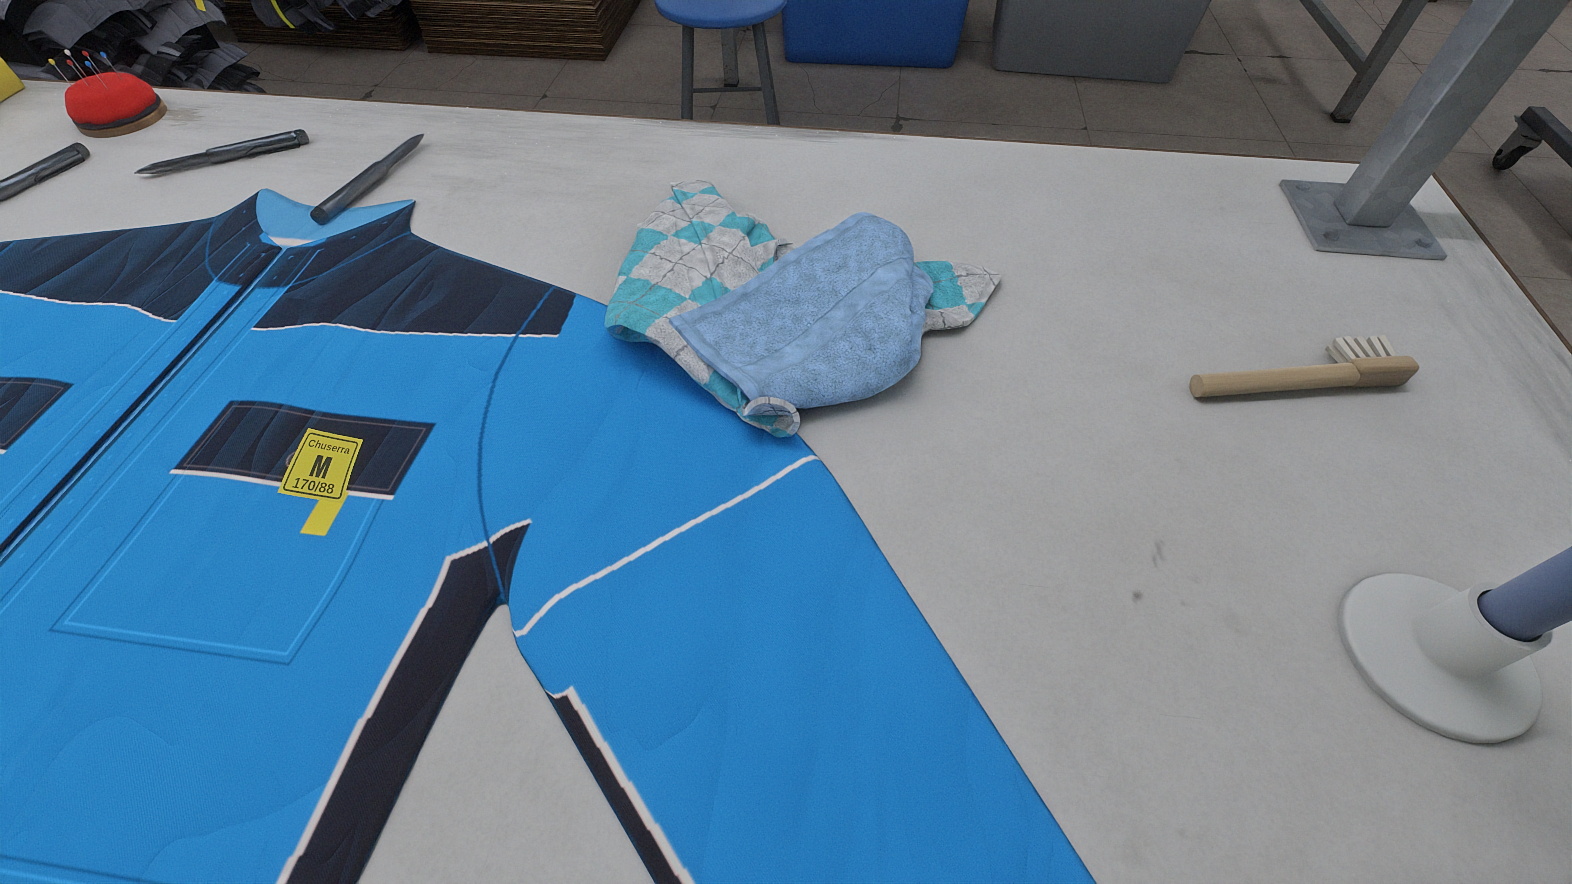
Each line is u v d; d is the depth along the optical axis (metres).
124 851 0.311
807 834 0.314
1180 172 0.648
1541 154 1.943
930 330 0.520
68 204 0.628
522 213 0.615
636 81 2.245
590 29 2.253
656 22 2.522
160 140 0.696
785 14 2.195
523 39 2.305
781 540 0.407
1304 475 0.437
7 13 0.995
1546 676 0.359
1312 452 0.448
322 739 0.340
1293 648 0.369
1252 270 0.560
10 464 0.443
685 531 0.410
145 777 0.330
